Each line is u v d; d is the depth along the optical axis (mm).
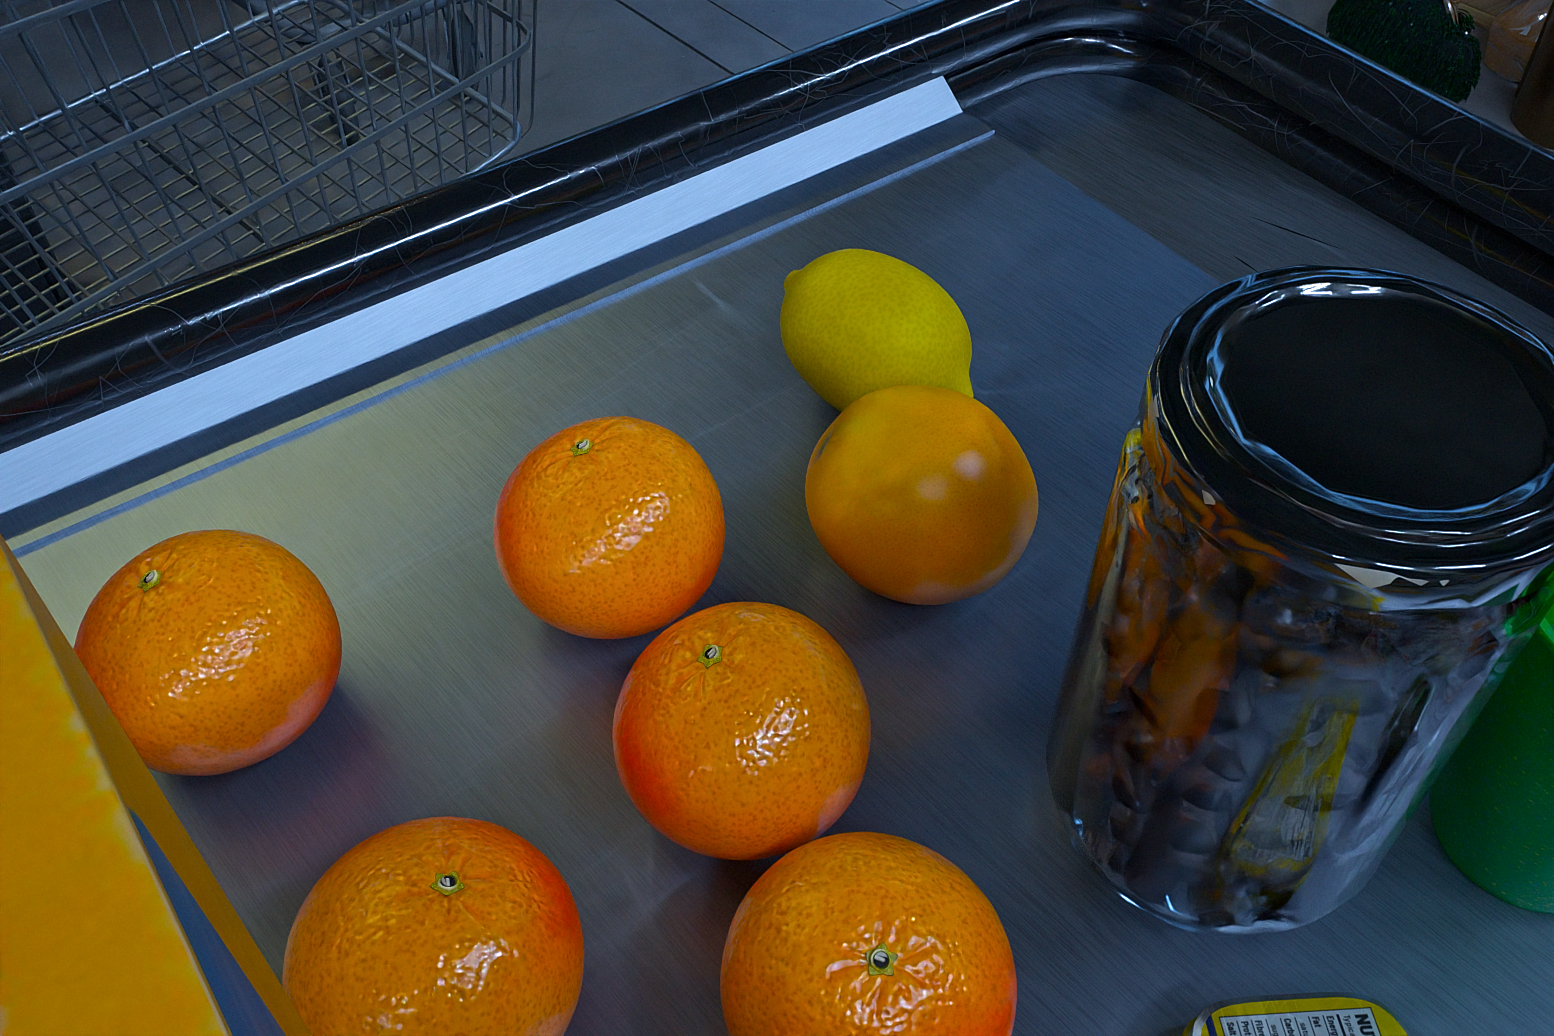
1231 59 611
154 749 369
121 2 892
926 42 603
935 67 611
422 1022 302
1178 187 606
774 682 352
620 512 394
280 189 1058
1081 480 476
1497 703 335
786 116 578
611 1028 354
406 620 437
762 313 532
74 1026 60
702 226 567
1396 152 567
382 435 490
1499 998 360
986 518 398
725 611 370
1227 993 360
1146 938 370
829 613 439
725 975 323
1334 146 597
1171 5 626
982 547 401
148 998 61
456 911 312
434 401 501
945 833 389
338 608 441
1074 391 505
